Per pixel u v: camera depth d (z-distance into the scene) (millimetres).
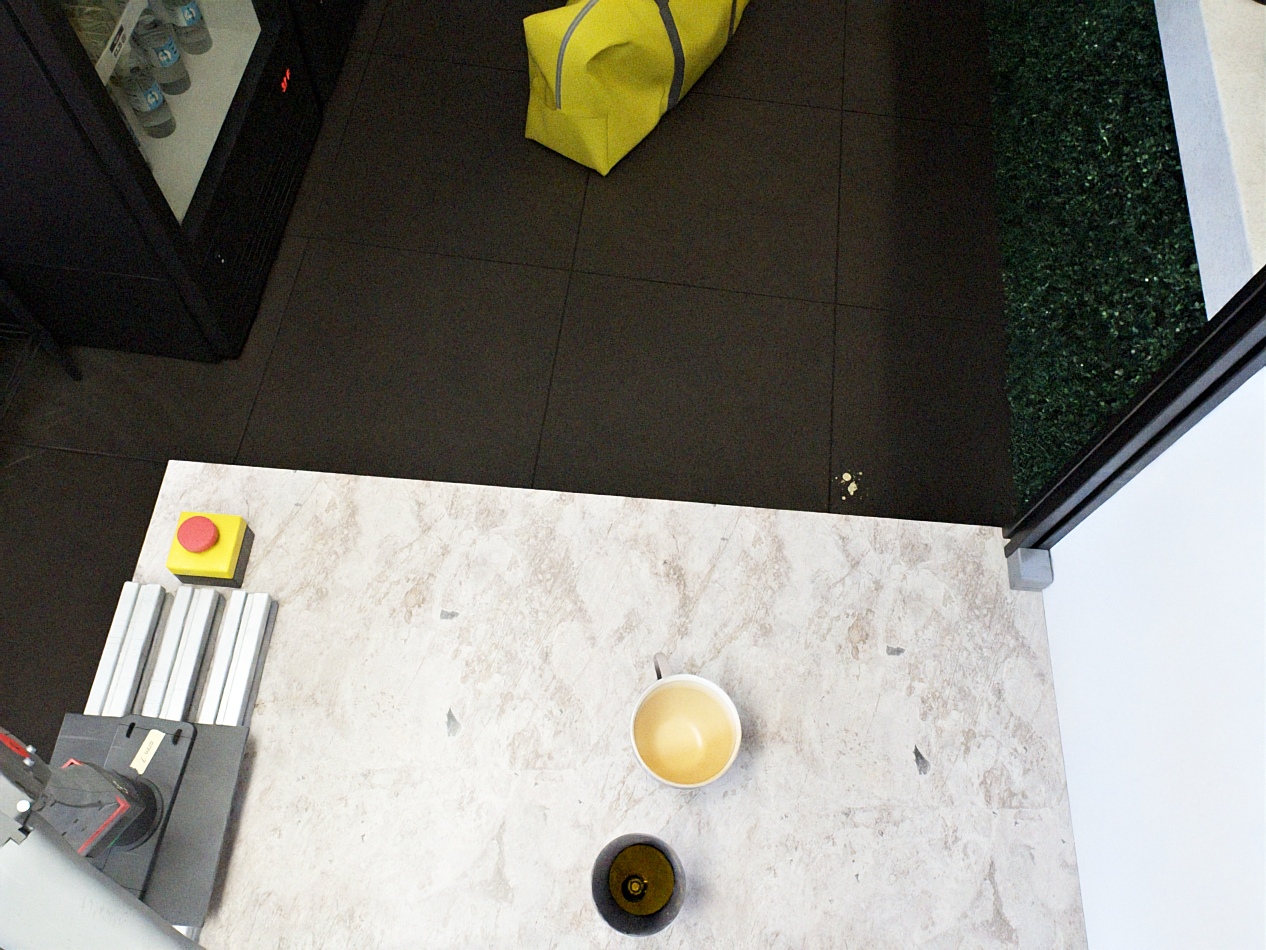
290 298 2152
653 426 2046
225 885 981
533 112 2289
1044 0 2209
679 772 1034
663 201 2314
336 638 1096
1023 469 1973
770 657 1106
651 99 2314
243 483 1175
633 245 2253
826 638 1118
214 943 959
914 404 2094
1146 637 926
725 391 2090
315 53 2240
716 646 1109
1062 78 2024
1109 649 991
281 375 2065
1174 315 1508
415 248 2225
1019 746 1073
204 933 962
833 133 2431
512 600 1124
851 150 2408
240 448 1986
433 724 1059
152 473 1954
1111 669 984
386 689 1073
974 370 2138
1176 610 881
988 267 2265
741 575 1148
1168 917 857
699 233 2276
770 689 1090
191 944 607
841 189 2352
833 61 2542
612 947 970
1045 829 1036
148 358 2070
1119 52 1785
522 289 2187
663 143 2395
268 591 1117
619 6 2118
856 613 1133
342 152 2342
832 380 2113
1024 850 1026
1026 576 1123
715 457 2019
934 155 2411
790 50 2554
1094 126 1848
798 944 978
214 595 1074
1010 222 2285
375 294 2165
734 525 1176
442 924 973
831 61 2542
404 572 1134
